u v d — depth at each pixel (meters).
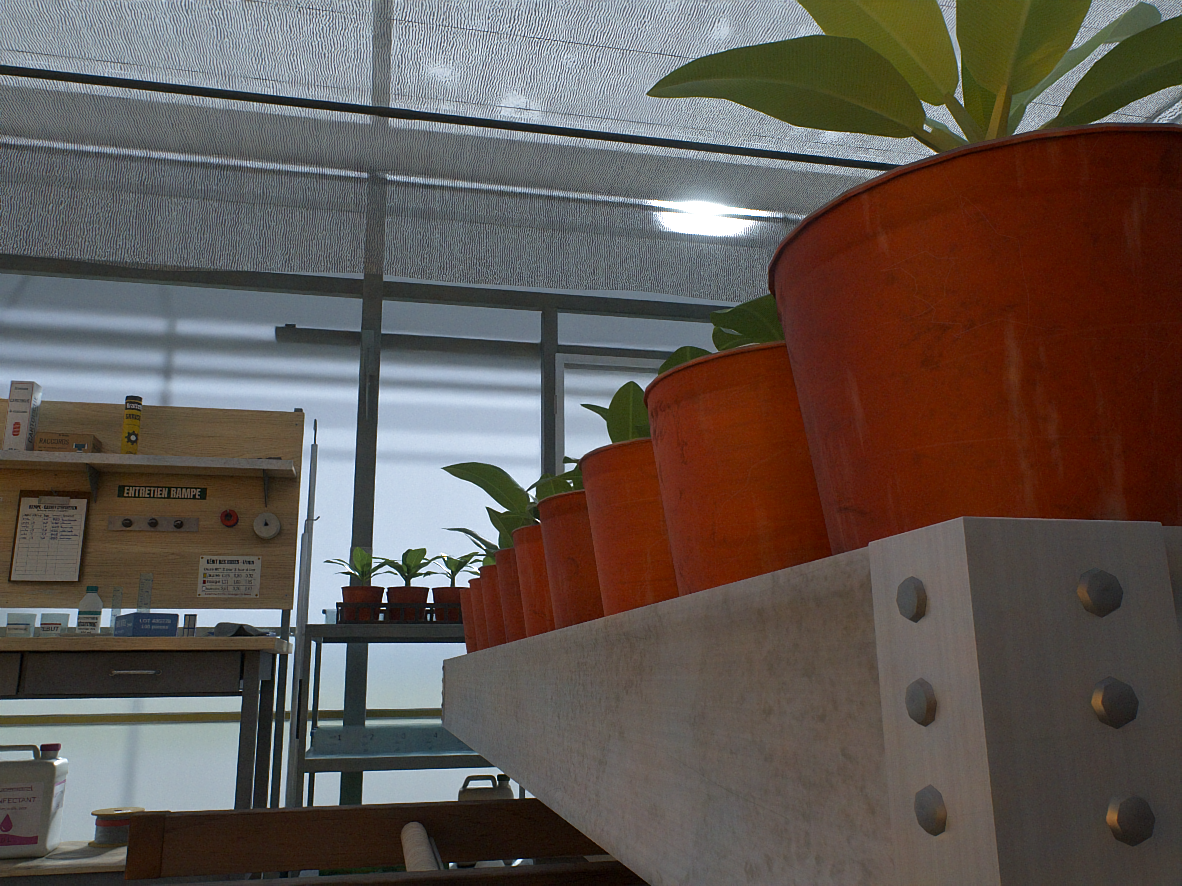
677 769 0.416
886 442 0.325
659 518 0.672
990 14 0.373
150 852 1.001
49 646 2.685
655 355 4.070
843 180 3.951
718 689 0.369
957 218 0.308
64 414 3.370
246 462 3.299
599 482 0.712
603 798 0.548
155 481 3.383
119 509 3.337
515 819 1.089
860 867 0.257
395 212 3.829
